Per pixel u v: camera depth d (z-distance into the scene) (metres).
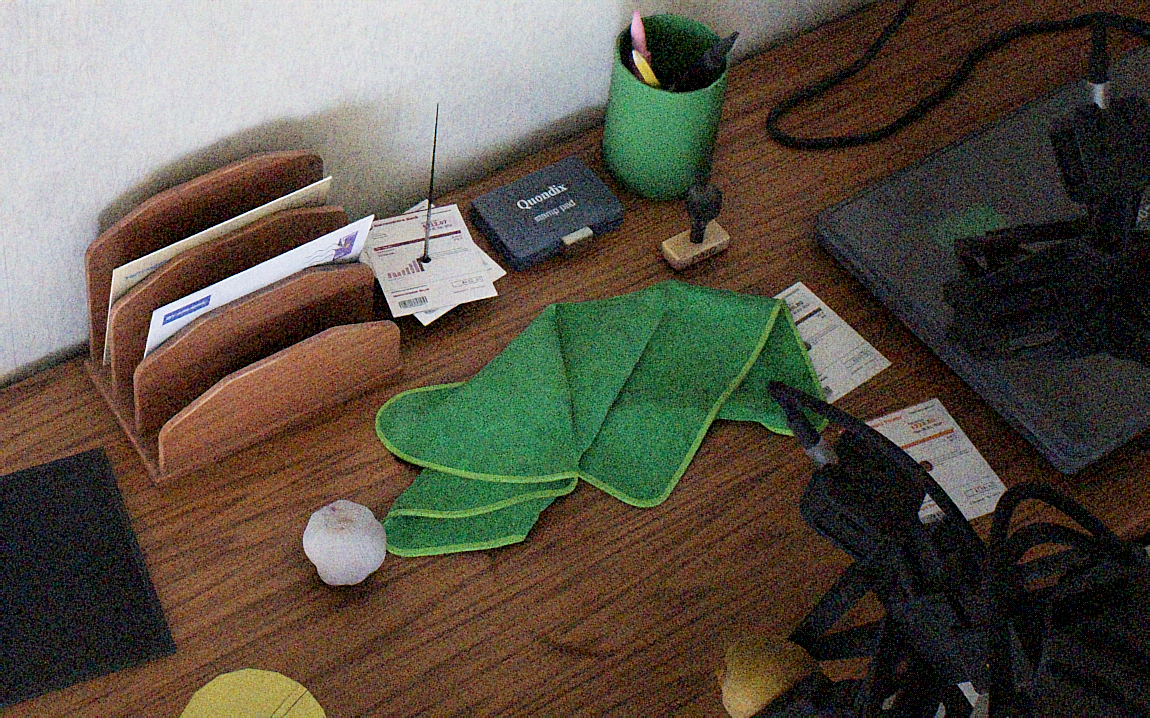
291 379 1.351
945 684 1.024
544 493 1.320
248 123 1.400
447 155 1.525
